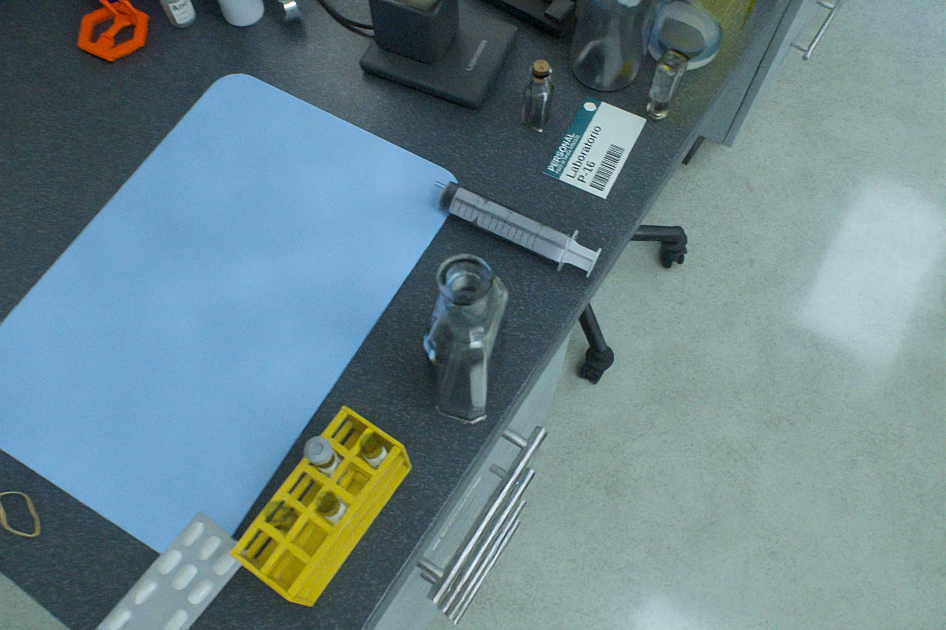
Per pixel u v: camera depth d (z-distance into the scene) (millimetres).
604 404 1471
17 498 514
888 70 1785
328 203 601
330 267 579
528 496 1403
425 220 594
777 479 1411
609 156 618
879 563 1351
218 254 584
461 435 529
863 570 1347
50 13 685
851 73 1782
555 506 1395
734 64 655
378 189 606
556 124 632
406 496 513
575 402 1473
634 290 1566
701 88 645
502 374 546
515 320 563
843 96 1756
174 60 663
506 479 642
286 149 622
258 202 602
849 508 1389
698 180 1670
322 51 665
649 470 1420
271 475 516
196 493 512
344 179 610
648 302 1555
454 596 761
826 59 1799
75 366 549
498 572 1351
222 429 529
